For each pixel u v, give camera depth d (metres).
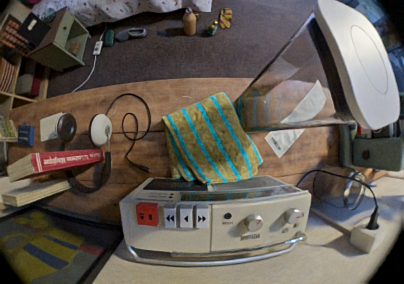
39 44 0.656
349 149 0.335
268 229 0.200
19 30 0.427
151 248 0.198
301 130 0.382
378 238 0.108
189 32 1.089
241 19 1.146
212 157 0.339
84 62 1.127
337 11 0.064
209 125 0.346
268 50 1.134
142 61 1.125
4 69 0.561
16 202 0.164
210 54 1.129
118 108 0.384
